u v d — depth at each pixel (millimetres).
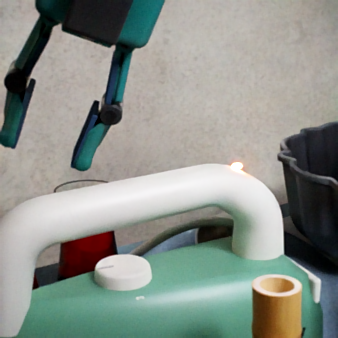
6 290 407
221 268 471
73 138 833
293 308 375
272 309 374
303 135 723
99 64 826
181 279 455
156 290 444
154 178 444
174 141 916
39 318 423
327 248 625
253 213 472
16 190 810
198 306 444
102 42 391
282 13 959
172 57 880
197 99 918
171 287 447
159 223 938
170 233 527
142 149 891
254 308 383
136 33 410
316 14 994
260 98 977
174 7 862
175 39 875
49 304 429
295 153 718
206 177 452
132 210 431
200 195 450
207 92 924
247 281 461
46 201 415
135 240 923
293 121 1024
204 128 937
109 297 436
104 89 839
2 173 795
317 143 747
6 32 754
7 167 796
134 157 888
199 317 443
